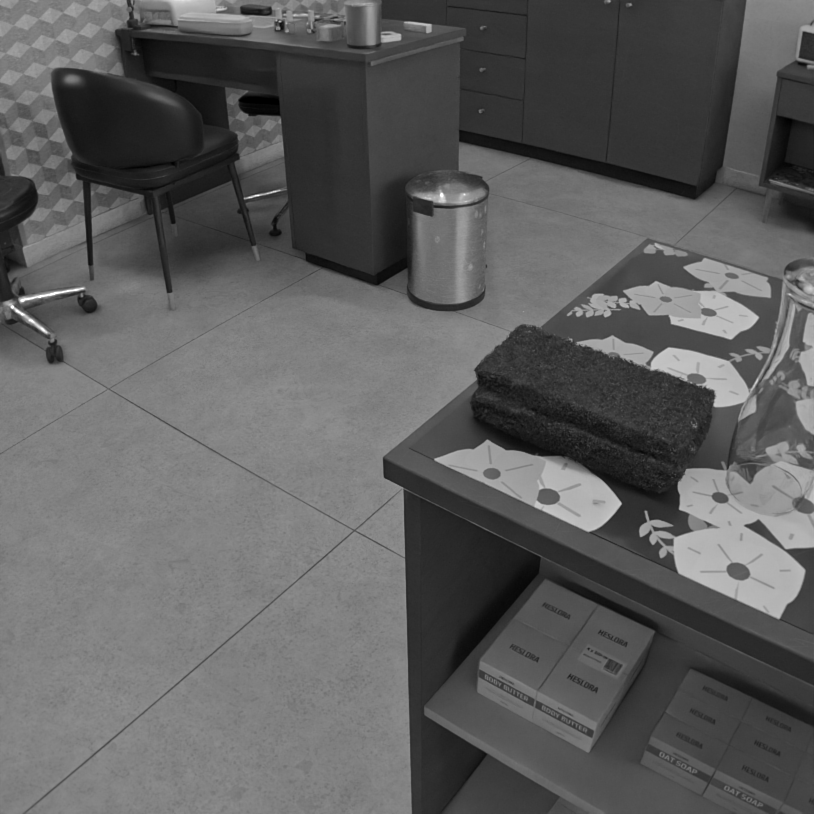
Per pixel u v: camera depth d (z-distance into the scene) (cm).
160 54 279.3
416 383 217.4
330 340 235.8
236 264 278.2
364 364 225.2
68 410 209.7
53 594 157.4
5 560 164.8
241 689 140.0
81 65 269.9
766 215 304.2
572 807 104.5
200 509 178.5
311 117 238.8
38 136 267.3
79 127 221.6
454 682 90.7
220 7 297.5
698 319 85.2
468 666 92.5
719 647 90.4
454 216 230.3
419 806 103.0
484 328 240.1
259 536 171.6
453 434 69.7
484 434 69.6
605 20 303.4
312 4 348.1
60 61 262.5
